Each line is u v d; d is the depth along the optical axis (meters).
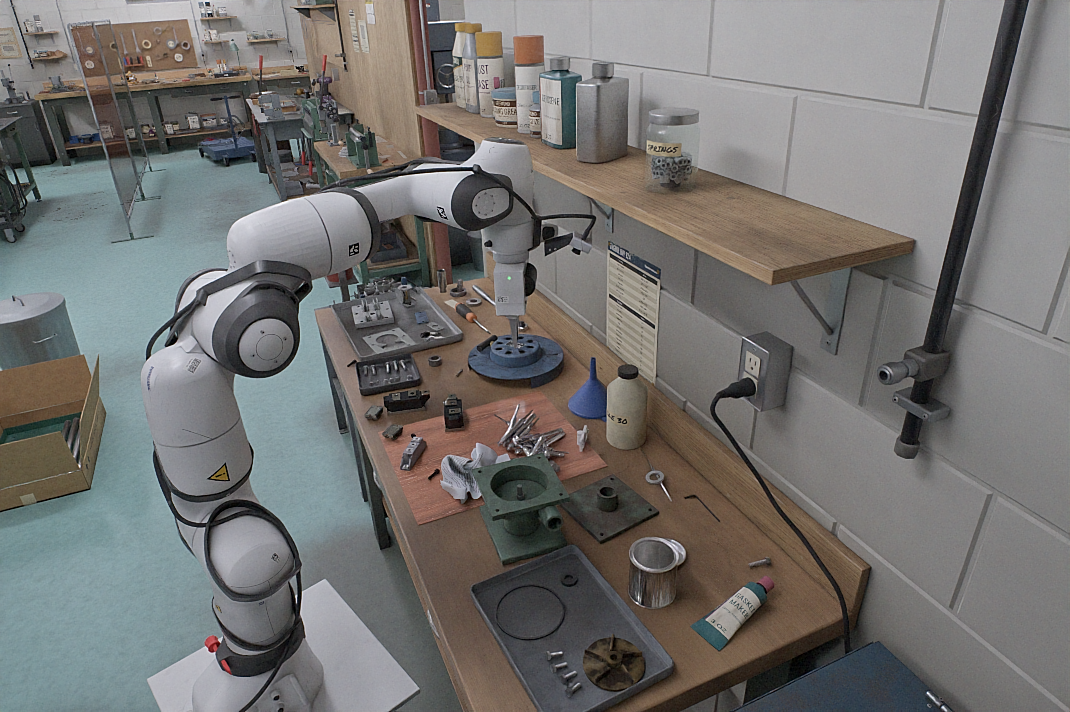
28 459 2.687
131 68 9.369
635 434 1.436
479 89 1.737
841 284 0.953
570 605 1.087
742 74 1.046
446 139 4.836
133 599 2.314
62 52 8.917
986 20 0.699
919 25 0.768
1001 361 0.767
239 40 9.776
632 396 1.395
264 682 1.063
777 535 1.183
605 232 1.560
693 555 1.176
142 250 5.668
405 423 1.574
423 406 1.622
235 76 9.402
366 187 1.055
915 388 0.842
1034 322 0.723
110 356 3.953
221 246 5.673
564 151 1.352
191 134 9.440
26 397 3.219
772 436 1.171
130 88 8.863
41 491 2.778
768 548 1.183
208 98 9.917
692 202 1.005
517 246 1.147
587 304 1.730
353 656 1.206
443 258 4.482
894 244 0.822
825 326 0.977
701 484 1.342
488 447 1.396
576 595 1.105
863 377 0.958
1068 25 0.632
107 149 5.697
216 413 0.878
